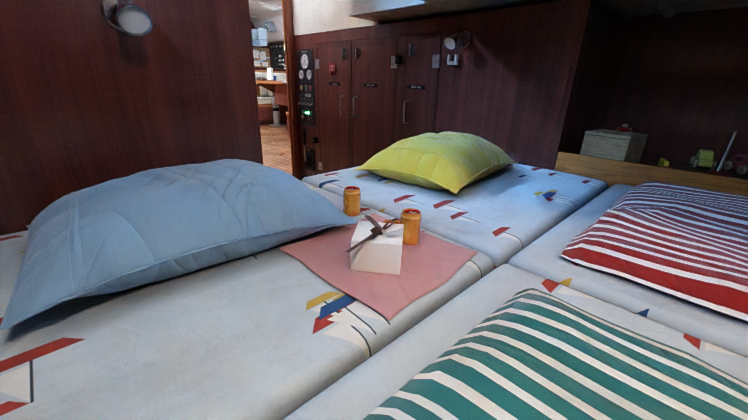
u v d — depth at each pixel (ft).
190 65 2.633
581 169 3.985
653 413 0.924
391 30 5.524
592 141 4.074
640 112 4.974
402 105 5.705
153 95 2.521
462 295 1.651
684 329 1.498
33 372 1.137
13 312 1.220
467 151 3.255
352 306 1.524
